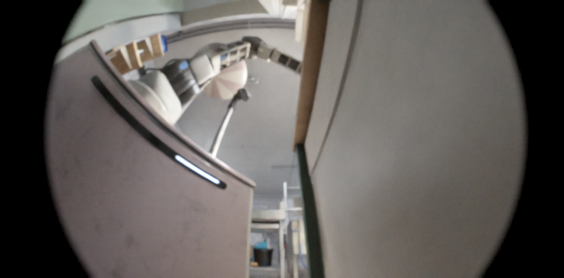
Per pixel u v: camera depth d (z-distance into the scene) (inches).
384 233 4.09
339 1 6.78
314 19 9.98
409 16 2.54
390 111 4.66
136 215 3.68
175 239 4.92
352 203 7.23
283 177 231.04
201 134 155.10
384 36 4.20
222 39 86.42
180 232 5.44
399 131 4.18
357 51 6.61
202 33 75.65
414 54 2.96
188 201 7.00
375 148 5.68
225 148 174.40
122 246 2.06
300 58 102.30
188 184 7.57
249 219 10.89
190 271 4.35
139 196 4.32
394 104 4.40
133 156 4.80
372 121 5.94
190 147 9.04
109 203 2.55
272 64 105.14
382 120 5.20
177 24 35.49
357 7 5.15
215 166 10.49
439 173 2.32
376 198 5.18
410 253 2.42
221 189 9.86
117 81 4.35
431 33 1.98
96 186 2.16
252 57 25.75
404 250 2.74
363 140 6.72
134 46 21.53
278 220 58.72
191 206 7.01
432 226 2.05
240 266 7.25
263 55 25.18
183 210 6.39
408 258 2.39
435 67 2.27
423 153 3.02
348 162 8.27
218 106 129.80
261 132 157.19
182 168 7.66
